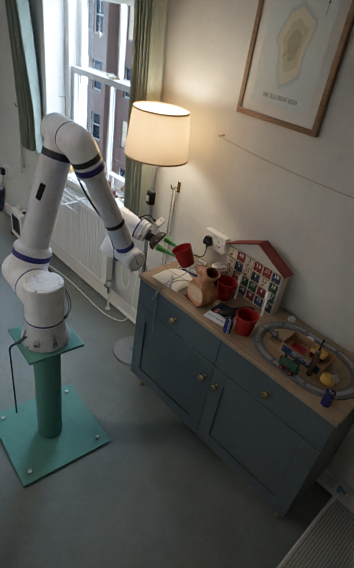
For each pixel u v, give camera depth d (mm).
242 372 1685
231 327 1704
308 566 1744
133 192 2349
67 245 3165
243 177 1888
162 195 2331
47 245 1693
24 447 1992
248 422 1762
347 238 1612
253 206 1896
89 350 2624
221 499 1932
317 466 1677
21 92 2943
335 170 1567
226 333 1716
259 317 1848
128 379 2469
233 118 1832
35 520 1738
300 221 1742
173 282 1975
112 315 2950
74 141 1397
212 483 1992
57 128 1450
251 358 1614
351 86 1437
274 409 1613
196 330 1821
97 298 3091
